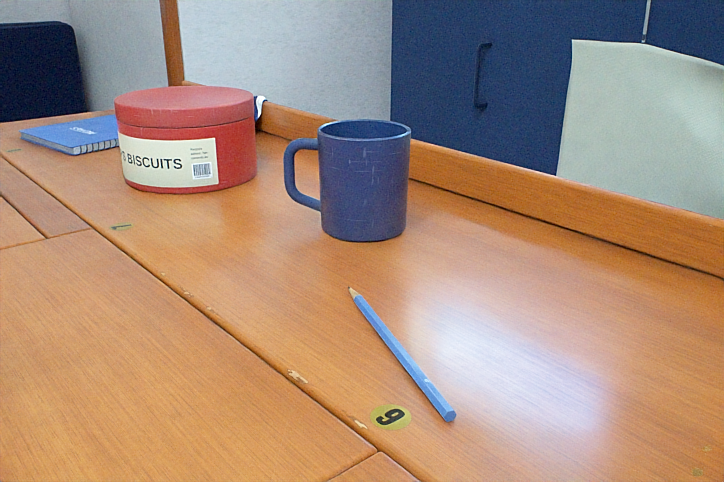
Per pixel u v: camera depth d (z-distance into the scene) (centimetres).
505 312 46.5
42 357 41.1
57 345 42.4
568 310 46.8
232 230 61.1
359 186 56.1
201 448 33.3
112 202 68.4
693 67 102.3
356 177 55.8
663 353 41.6
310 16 143.4
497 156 139.6
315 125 87.3
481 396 37.3
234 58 134.8
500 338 43.2
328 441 33.7
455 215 65.0
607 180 118.9
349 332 43.9
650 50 106.7
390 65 161.9
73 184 74.1
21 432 34.4
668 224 53.4
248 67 137.4
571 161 123.8
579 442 33.7
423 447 33.3
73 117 107.9
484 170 66.9
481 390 37.9
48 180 75.5
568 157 124.1
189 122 68.2
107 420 35.3
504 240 59.0
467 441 33.8
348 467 32.2
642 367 40.1
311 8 142.9
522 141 133.6
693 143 104.1
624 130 113.8
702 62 100.5
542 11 122.9
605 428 34.7
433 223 62.9
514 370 39.8
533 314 46.3
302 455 32.8
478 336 43.5
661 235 54.1
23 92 159.0
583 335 43.6
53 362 40.5
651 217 54.4
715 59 102.1
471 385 38.3
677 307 47.3
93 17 158.9
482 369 39.9
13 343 42.6
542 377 39.1
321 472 31.7
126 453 32.9
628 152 114.2
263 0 135.2
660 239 54.3
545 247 57.5
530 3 124.5
